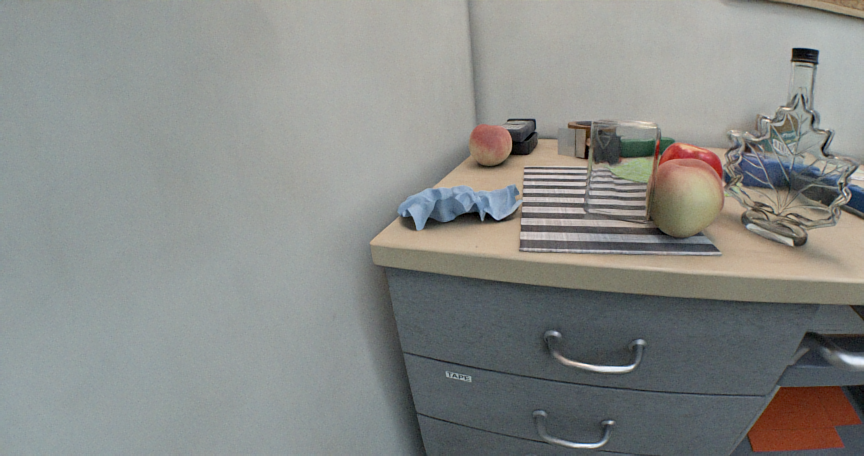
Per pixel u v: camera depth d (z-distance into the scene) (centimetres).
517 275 30.1
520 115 83.1
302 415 30.6
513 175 53.2
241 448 22.8
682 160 28.0
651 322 29.1
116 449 13.0
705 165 26.1
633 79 69.1
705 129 66.6
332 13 31.0
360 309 41.2
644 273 25.5
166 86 16.6
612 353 32.1
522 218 36.5
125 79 13.9
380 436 47.0
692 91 64.5
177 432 17.4
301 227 30.6
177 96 17.5
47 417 9.5
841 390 41.8
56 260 11.1
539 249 29.7
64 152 11.2
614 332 31.0
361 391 41.7
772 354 24.9
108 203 14.0
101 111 12.9
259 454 24.6
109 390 13.4
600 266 26.8
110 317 14.0
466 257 31.3
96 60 12.0
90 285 13.0
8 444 7.2
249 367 24.5
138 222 15.9
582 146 59.5
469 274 32.0
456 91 71.1
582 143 59.3
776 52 51.8
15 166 8.8
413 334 41.5
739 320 25.3
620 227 32.1
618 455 38.6
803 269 20.6
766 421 44.2
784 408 44.9
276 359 27.6
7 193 8.6
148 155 16.2
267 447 25.6
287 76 26.8
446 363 41.7
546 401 38.5
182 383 18.4
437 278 36.2
